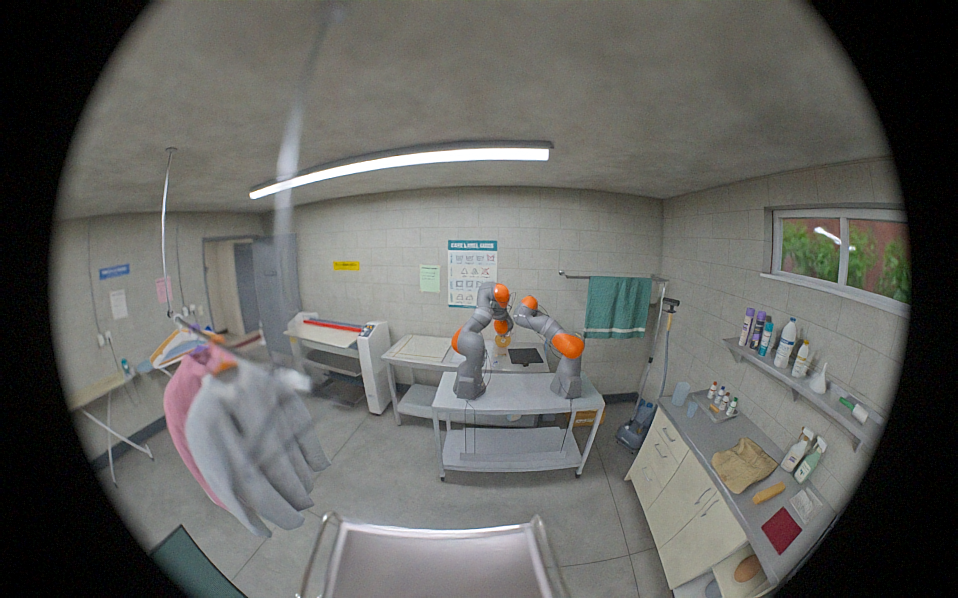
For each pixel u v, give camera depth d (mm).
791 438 342
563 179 1924
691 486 667
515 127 1016
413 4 297
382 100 726
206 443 283
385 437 2015
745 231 996
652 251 2193
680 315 1813
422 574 429
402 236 2517
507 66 562
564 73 563
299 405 745
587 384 1644
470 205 2378
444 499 1376
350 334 2282
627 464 1544
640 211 2150
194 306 1625
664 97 539
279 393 680
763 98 259
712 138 664
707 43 223
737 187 1013
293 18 224
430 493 1423
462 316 2565
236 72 293
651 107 629
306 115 701
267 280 2721
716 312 1315
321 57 406
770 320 759
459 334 1584
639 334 2046
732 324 1120
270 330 2852
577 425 2196
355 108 747
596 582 556
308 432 768
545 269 2380
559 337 1523
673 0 158
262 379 589
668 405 1167
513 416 2075
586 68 516
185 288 1492
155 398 777
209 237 1830
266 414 584
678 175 1283
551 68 548
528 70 574
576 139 1080
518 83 653
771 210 779
